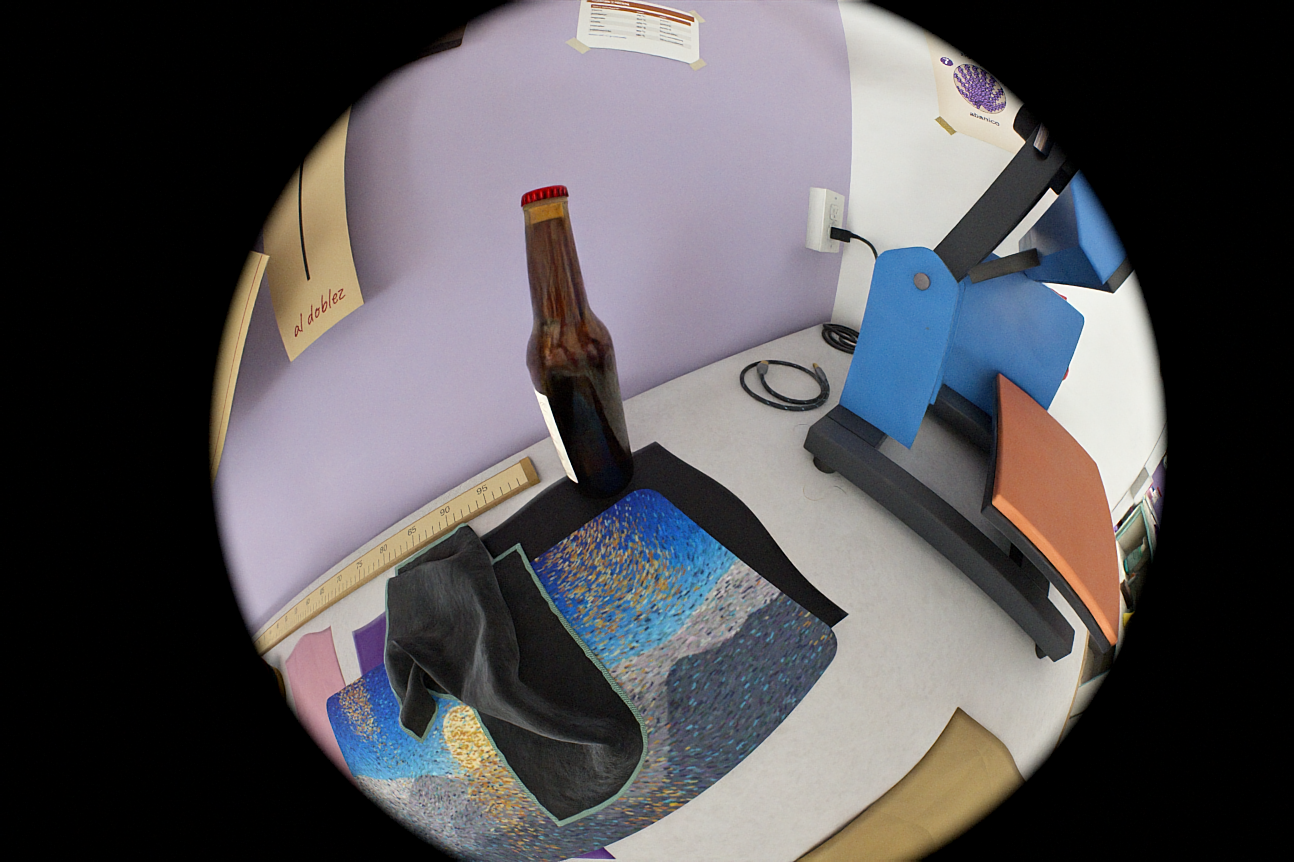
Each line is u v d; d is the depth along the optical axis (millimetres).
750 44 117
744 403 355
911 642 149
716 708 134
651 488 266
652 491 260
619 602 188
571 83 108
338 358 123
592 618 178
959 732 75
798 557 215
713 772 100
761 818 70
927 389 202
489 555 210
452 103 60
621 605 187
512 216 178
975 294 242
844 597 187
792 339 495
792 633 169
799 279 472
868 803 59
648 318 339
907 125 206
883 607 175
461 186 129
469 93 62
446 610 156
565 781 85
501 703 97
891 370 225
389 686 94
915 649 144
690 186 258
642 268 294
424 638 130
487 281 200
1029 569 126
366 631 122
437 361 205
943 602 165
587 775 89
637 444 307
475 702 101
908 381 215
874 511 240
